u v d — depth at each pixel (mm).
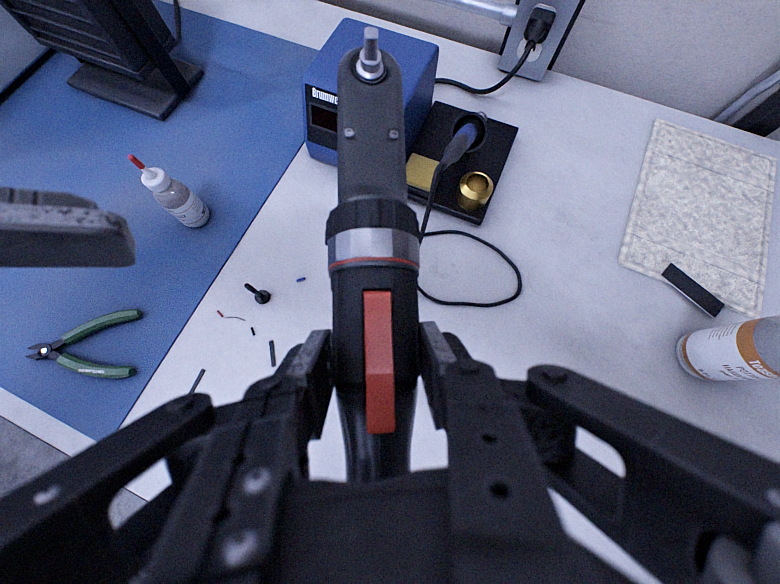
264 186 415
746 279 373
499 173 405
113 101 452
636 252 383
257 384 75
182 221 378
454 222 401
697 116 456
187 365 345
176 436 60
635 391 337
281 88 468
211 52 492
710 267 378
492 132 425
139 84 455
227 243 389
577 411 59
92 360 345
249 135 441
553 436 67
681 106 497
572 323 360
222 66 482
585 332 357
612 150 436
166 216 401
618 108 460
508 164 428
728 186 413
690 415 330
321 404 91
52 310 362
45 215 71
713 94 466
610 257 386
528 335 356
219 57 488
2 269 378
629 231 392
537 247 390
